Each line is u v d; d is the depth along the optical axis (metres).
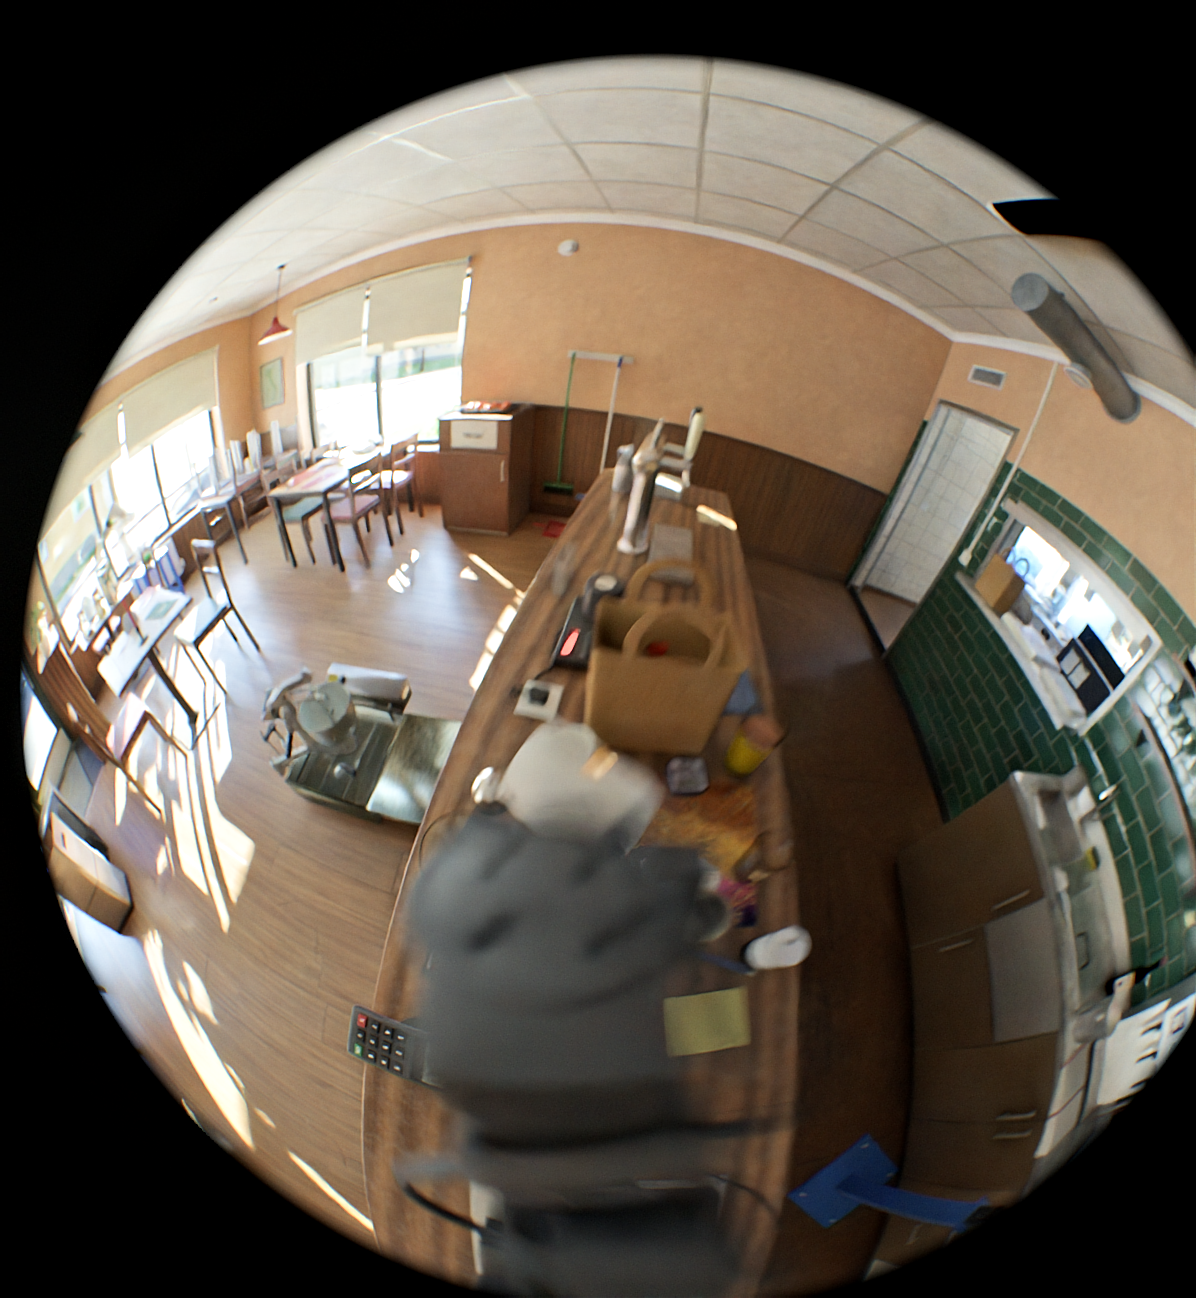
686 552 1.353
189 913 0.615
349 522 2.102
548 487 3.090
